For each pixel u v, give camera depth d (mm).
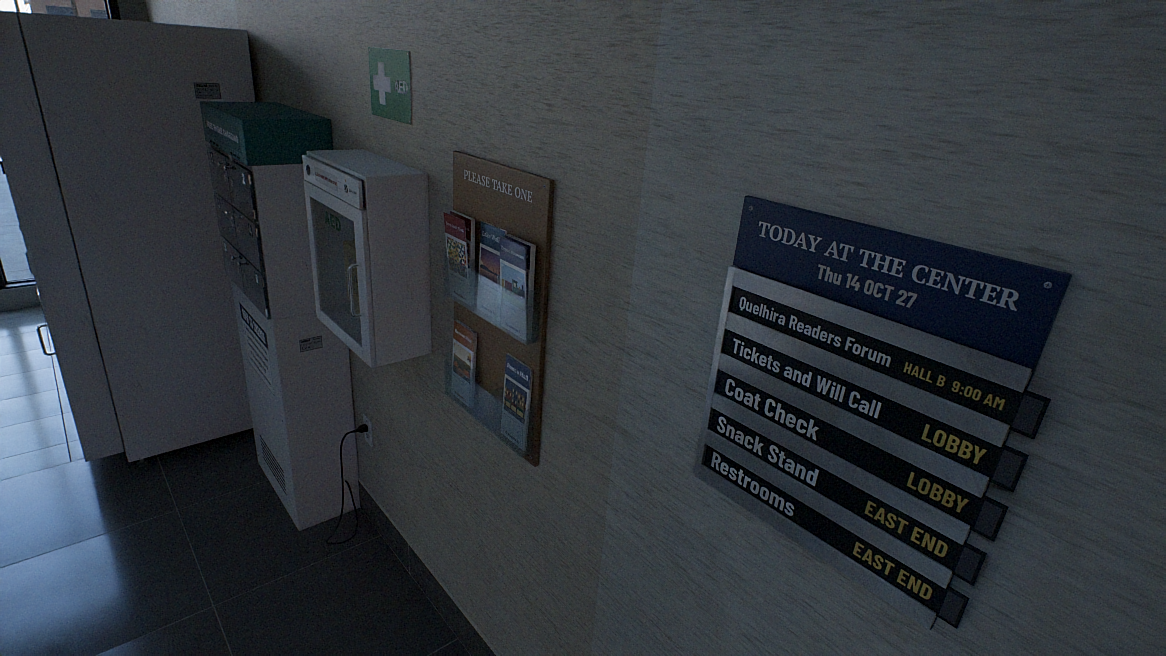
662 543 1224
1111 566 669
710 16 908
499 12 1282
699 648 1202
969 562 765
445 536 2051
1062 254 647
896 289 771
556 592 1574
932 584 806
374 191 1568
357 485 2635
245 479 2800
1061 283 643
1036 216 657
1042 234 657
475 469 1785
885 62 740
